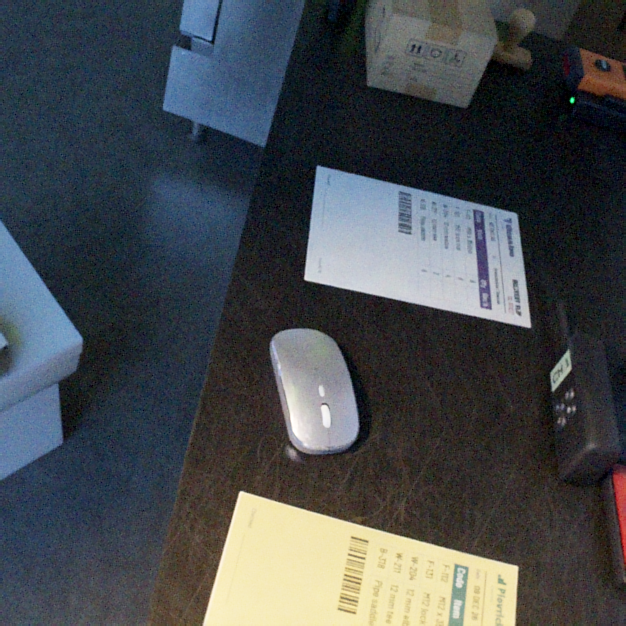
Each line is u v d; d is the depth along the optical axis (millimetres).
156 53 2391
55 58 2265
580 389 663
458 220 836
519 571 603
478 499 635
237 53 1918
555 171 936
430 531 607
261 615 532
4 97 2113
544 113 1009
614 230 896
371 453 638
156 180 2059
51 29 2345
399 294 750
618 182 957
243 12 1839
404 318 736
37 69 2216
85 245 1870
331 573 565
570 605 594
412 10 888
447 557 595
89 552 1426
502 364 731
